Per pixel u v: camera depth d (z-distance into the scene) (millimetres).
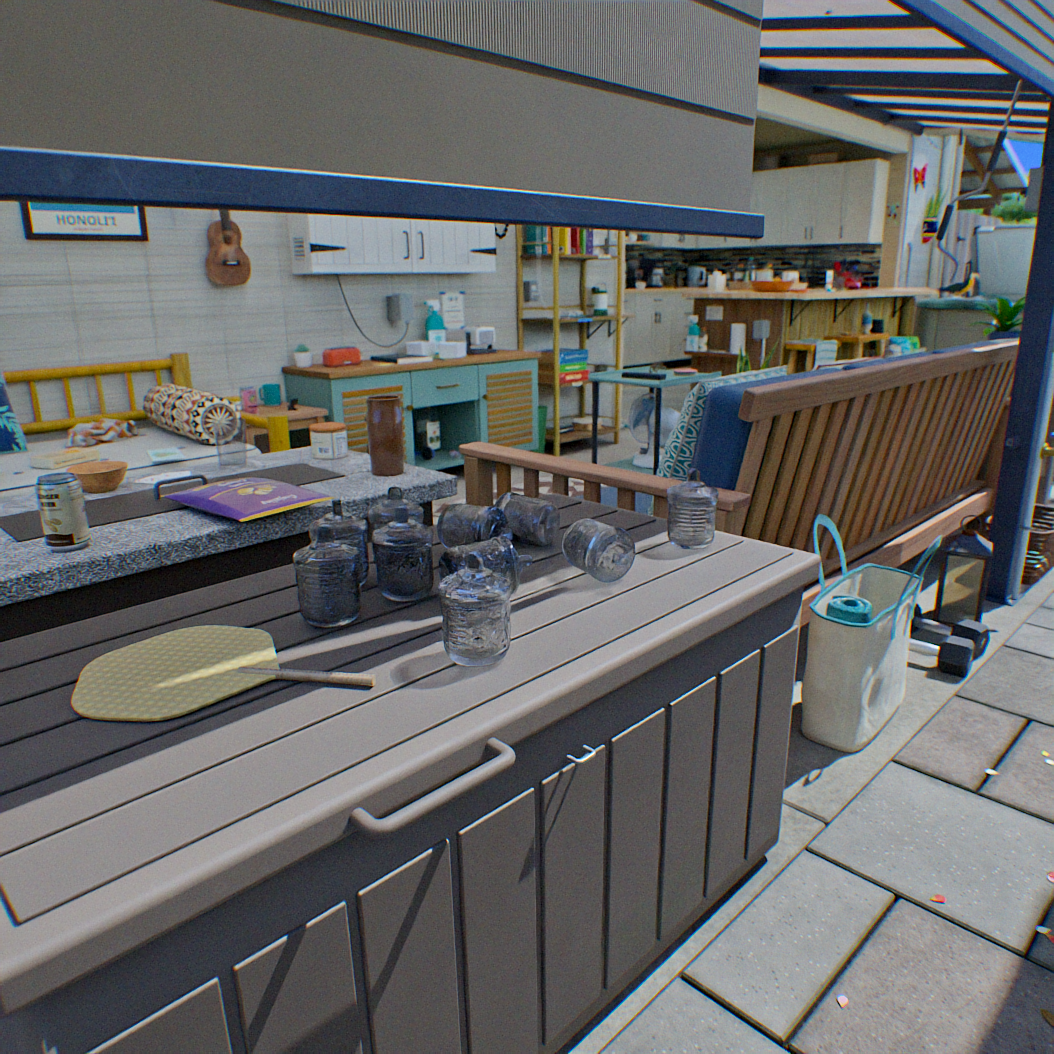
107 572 1297
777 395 1550
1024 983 1187
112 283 3215
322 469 1847
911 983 1194
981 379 2535
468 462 2110
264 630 1026
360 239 3755
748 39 1067
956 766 1732
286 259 3719
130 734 788
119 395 3321
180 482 1759
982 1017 1133
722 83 1046
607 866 1050
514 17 789
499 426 4311
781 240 9016
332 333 3965
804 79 5859
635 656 973
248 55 619
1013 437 2422
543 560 1288
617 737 1000
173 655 945
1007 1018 1130
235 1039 682
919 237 8805
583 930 1033
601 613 1068
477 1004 905
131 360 3327
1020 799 1617
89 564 1275
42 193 536
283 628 1031
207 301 3501
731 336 6078
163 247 3326
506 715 832
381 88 705
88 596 1326
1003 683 2084
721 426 1639
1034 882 1390
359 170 706
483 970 900
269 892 678
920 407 2216
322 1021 742
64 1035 572
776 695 1306
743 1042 1105
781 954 1252
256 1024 688
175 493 1546
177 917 602
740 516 1618
